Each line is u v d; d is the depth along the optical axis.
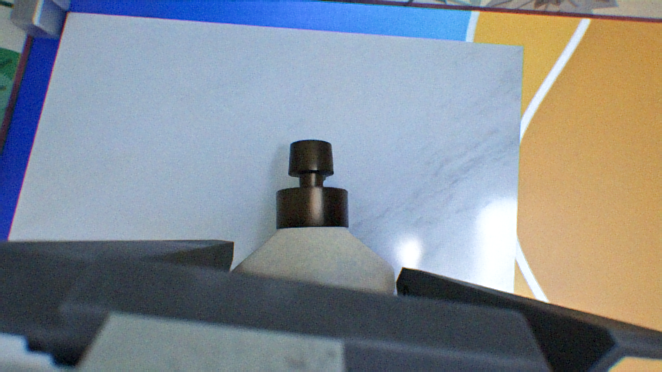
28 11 0.207
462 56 0.202
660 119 0.192
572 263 0.183
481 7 0.205
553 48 0.202
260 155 0.200
